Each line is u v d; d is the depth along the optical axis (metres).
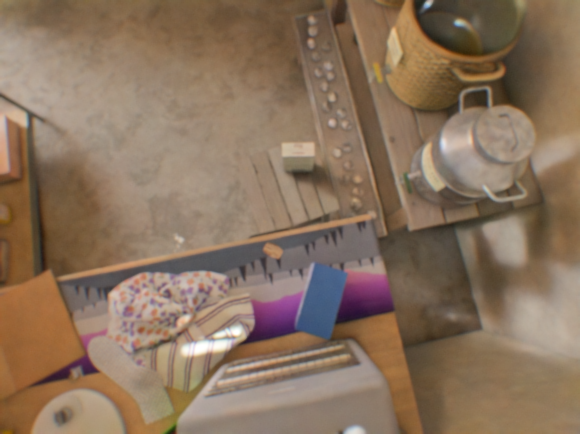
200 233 1.616
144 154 1.691
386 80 1.076
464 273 1.572
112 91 1.757
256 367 0.582
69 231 1.623
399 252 1.592
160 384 0.664
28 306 0.697
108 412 0.647
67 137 1.712
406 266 1.580
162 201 1.646
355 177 1.308
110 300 0.700
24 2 1.867
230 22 1.827
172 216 1.632
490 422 0.757
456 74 0.813
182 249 1.603
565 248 0.961
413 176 0.956
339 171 1.355
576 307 0.960
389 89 1.070
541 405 0.778
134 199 1.649
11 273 1.468
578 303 0.950
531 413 0.754
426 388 1.022
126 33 1.821
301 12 1.835
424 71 0.869
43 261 1.597
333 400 0.413
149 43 1.808
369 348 0.682
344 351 0.546
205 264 0.715
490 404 0.839
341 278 0.589
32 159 1.594
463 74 0.798
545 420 0.714
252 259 0.716
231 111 1.730
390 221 1.245
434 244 1.598
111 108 1.739
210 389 0.502
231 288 0.705
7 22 1.844
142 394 0.665
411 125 1.047
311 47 1.437
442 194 0.907
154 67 1.780
